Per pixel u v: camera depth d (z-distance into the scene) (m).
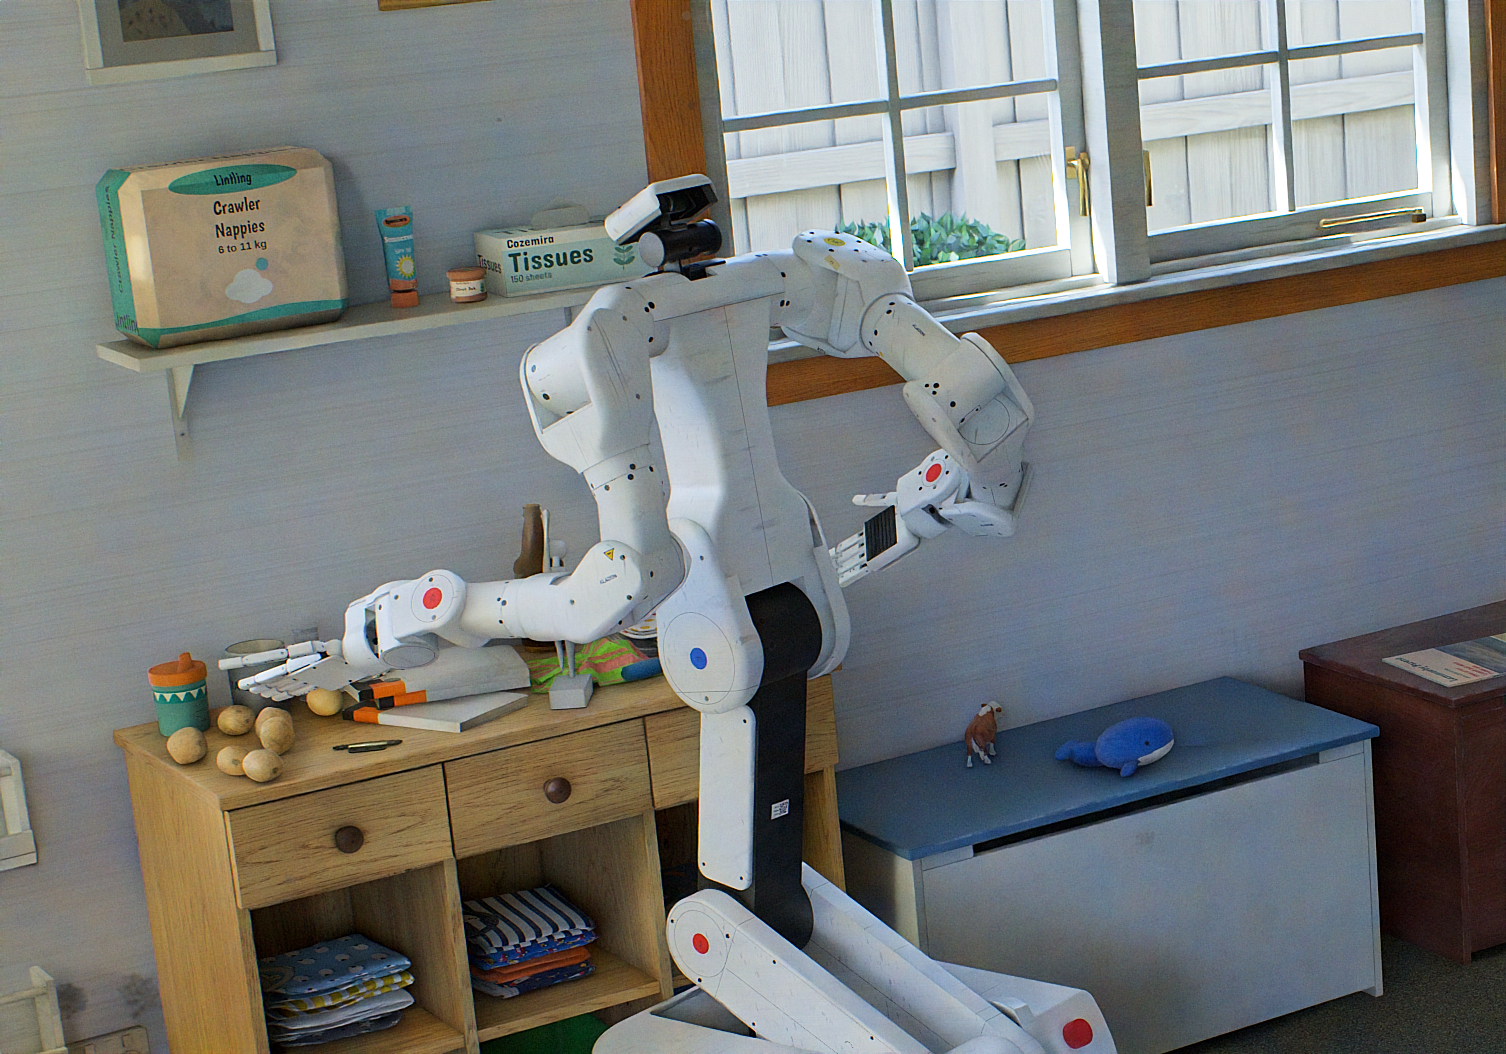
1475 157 6.078
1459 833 5.760
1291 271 5.842
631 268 5.007
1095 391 5.704
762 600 4.555
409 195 4.948
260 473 4.898
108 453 4.766
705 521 4.477
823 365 5.378
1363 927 5.663
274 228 4.696
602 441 4.268
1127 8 5.596
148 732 4.803
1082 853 5.301
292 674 4.522
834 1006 4.559
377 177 4.915
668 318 4.402
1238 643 5.978
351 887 5.061
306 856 4.586
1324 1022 5.613
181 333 4.646
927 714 5.633
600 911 5.092
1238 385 5.872
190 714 4.766
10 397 4.674
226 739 4.748
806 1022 4.597
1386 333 6.038
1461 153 6.100
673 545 4.364
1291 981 5.595
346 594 5.008
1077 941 5.327
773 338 5.378
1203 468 5.863
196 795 4.563
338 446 4.958
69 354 4.709
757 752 4.586
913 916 5.152
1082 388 5.688
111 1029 4.927
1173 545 5.857
